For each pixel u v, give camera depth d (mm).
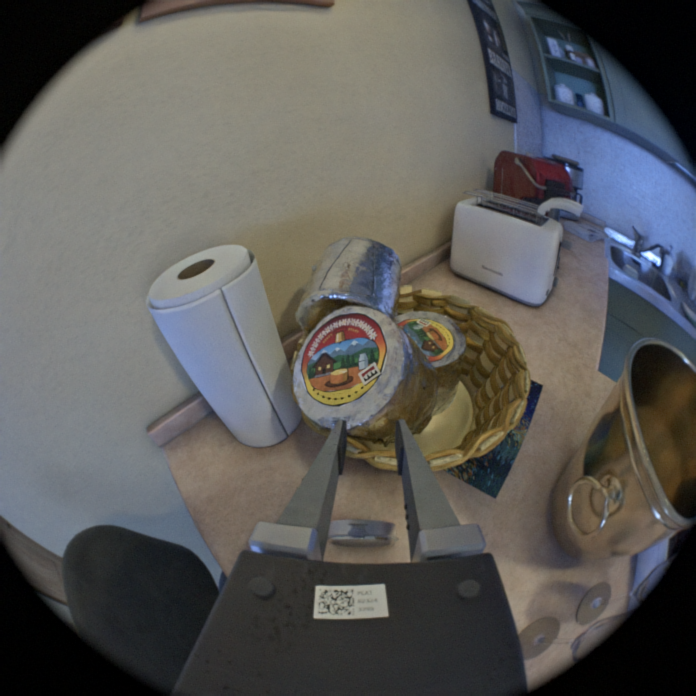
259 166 315
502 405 272
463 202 549
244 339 265
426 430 342
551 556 189
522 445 312
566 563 172
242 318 254
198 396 398
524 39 490
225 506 301
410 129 442
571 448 286
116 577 173
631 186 672
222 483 327
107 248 230
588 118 593
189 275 267
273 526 77
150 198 242
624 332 757
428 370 240
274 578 52
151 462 386
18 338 163
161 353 339
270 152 313
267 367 303
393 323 217
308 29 212
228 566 239
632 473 100
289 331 486
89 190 180
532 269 471
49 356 210
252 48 197
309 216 407
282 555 68
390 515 280
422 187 545
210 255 273
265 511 296
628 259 852
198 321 228
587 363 386
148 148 206
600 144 692
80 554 142
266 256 391
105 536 204
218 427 397
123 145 181
